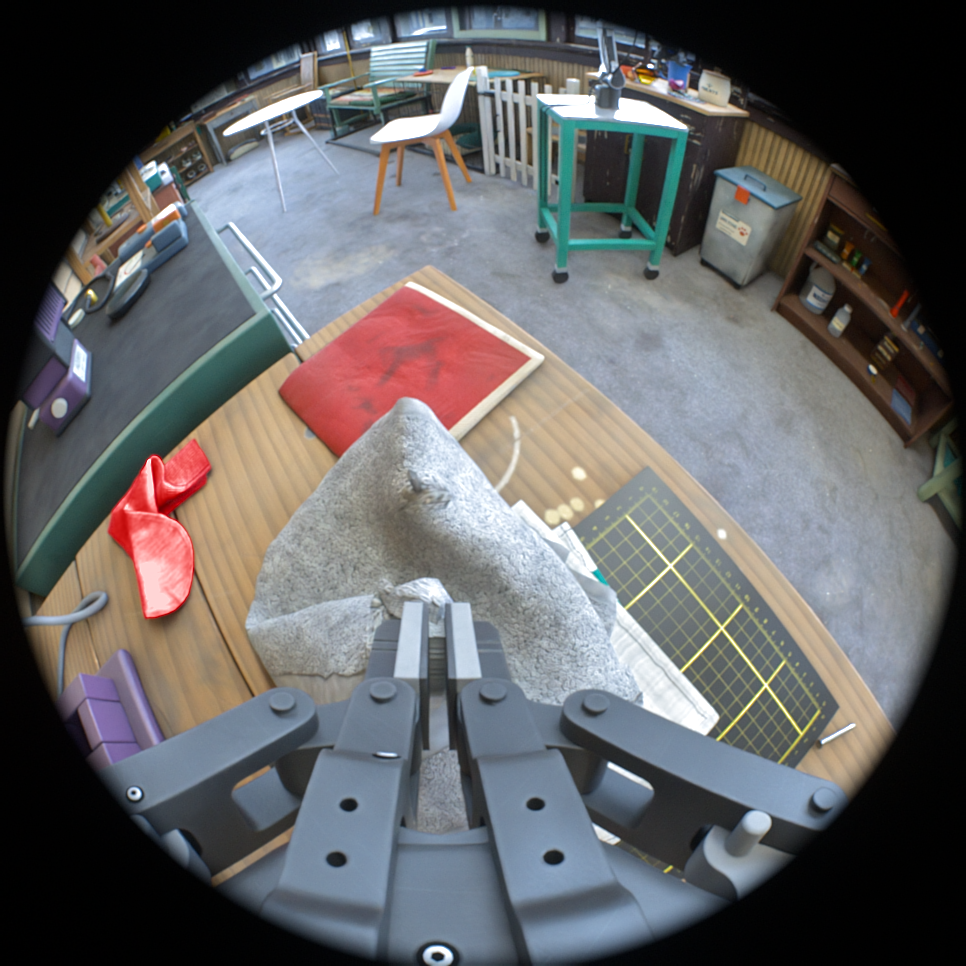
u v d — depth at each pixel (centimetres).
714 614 21.4
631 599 22.3
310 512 22.9
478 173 214.3
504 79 159.8
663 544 23.4
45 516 26.0
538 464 26.4
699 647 20.7
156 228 41.6
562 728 6.8
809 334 142.5
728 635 20.8
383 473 20.4
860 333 135.7
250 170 287.3
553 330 149.3
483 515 19.5
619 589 22.6
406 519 18.9
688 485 25.1
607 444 26.7
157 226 41.5
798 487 117.1
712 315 150.6
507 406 28.4
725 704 19.1
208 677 21.8
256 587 22.2
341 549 22.1
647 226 147.2
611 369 140.3
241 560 25.1
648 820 5.3
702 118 98.2
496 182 206.5
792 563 107.1
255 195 246.7
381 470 20.8
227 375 33.6
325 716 6.9
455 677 8.0
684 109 100.4
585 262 166.6
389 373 29.6
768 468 120.9
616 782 6.9
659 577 22.6
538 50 153.0
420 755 7.4
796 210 127.9
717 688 19.6
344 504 22.8
